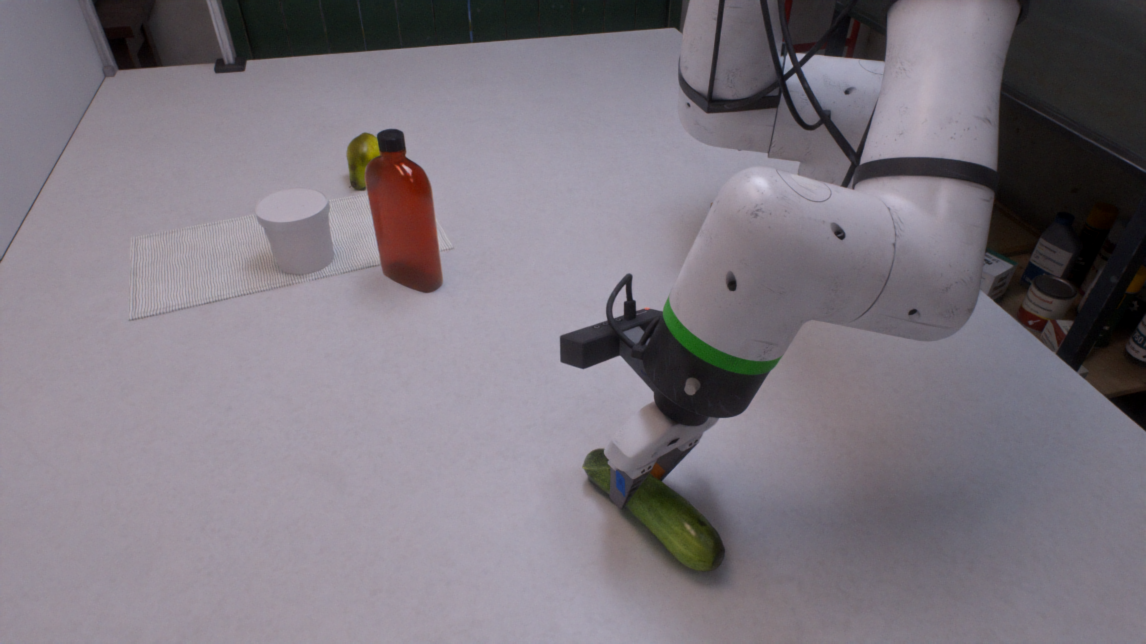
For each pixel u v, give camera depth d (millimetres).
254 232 1092
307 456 768
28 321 930
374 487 738
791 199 509
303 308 959
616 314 961
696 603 647
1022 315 1996
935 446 793
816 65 924
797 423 816
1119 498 743
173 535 691
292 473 750
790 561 681
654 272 1035
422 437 791
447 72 1608
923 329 573
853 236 520
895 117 575
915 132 560
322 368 872
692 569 673
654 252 1074
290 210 974
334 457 767
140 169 1244
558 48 1737
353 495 730
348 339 913
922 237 542
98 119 1393
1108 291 1478
